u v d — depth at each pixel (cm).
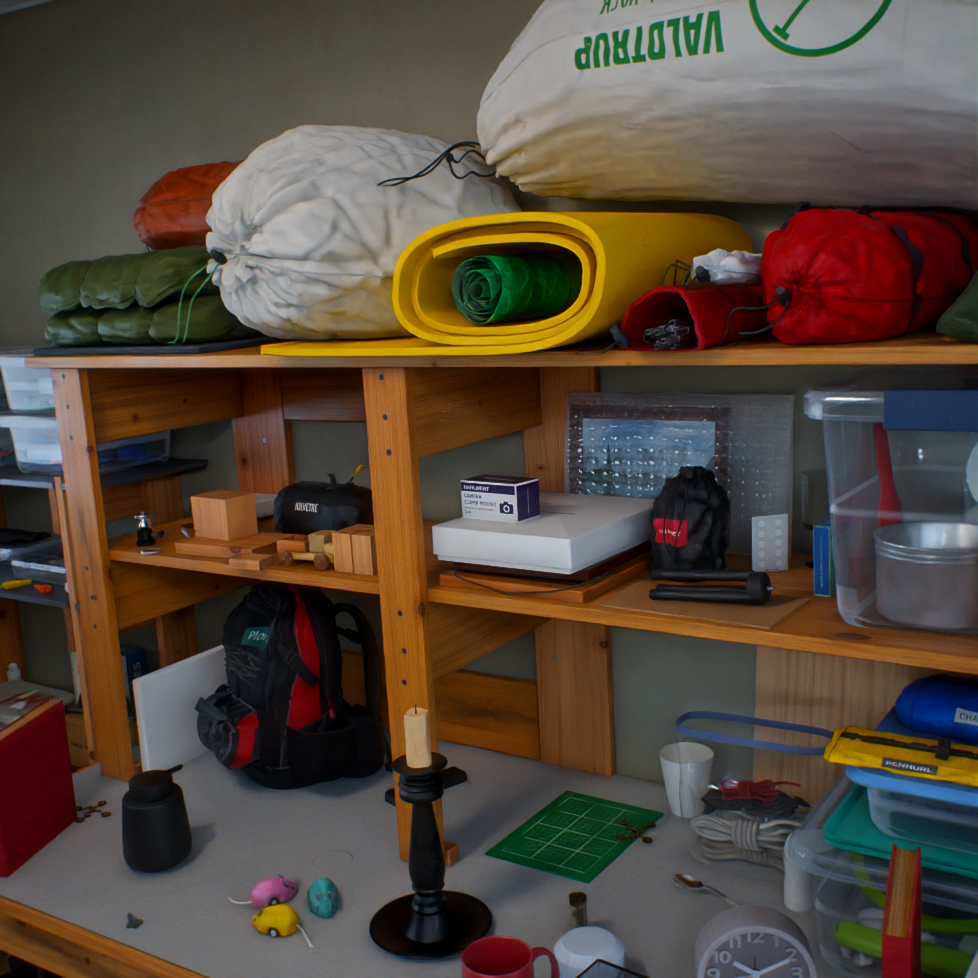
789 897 157.2
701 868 169.7
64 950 170.8
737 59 128.5
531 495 167.9
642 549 171.7
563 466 194.6
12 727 183.6
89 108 244.7
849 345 126.5
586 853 175.2
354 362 162.2
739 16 127.0
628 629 195.9
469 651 181.0
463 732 216.9
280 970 151.0
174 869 178.6
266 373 227.9
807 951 131.0
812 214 131.0
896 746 140.4
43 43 248.7
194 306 189.3
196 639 254.1
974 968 113.8
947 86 120.4
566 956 141.7
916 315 131.9
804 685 178.7
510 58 154.6
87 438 199.5
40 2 246.6
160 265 187.7
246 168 165.7
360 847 181.8
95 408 203.9
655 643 193.5
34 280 264.7
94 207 249.4
